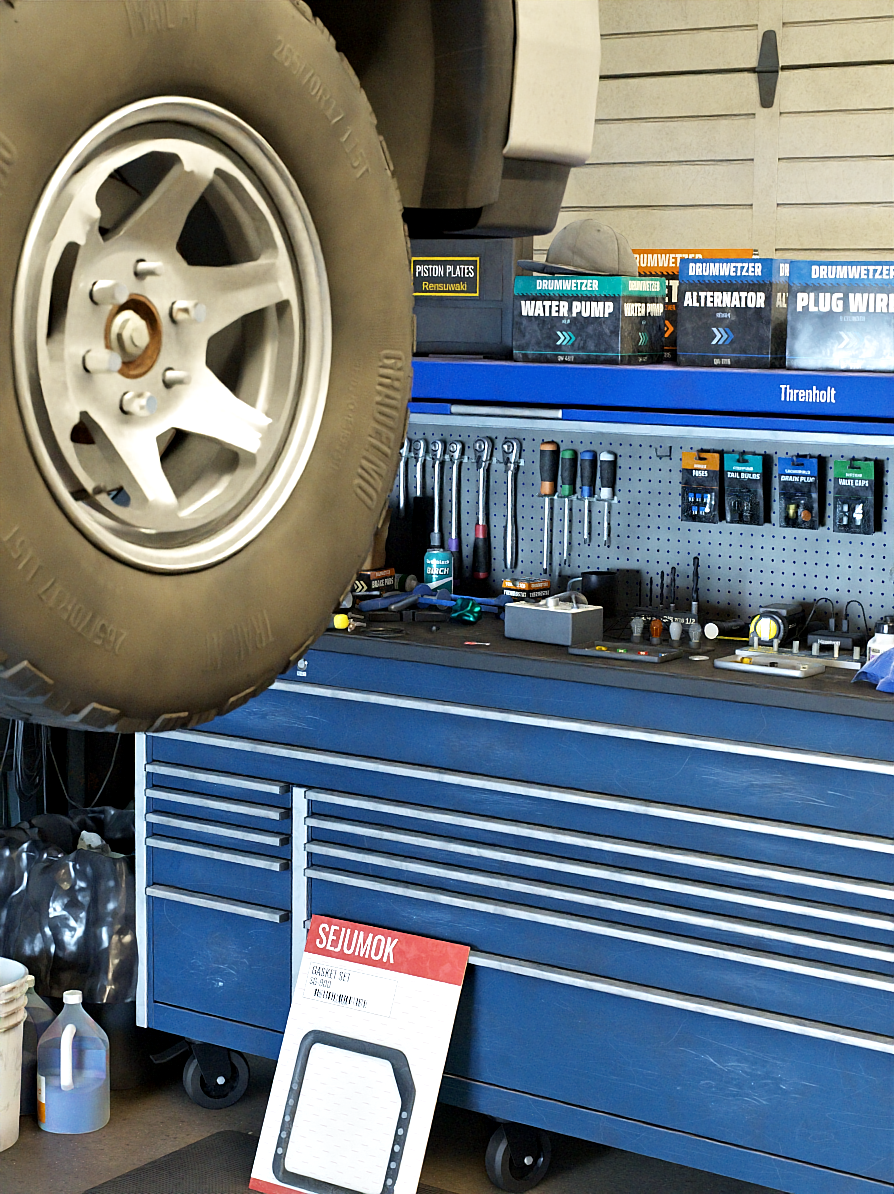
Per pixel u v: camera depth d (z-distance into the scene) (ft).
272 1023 16.130
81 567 7.010
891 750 13.192
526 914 14.662
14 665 6.880
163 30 7.083
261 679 7.817
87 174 7.106
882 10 16.418
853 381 13.155
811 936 13.534
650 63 17.535
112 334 7.464
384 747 15.312
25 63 6.623
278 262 7.772
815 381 13.292
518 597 16.380
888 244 16.568
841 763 13.274
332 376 8.028
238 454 7.902
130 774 21.022
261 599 7.719
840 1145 13.640
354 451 8.078
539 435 16.926
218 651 7.543
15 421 6.754
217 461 7.920
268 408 7.911
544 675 14.391
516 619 15.063
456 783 14.878
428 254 15.582
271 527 7.823
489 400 14.624
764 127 17.035
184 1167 15.730
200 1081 16.840
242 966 16.239
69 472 7.151
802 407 13.356
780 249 17.074
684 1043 14.193
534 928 14.757
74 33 6.767
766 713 13.634
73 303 7.270
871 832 13.317
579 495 16.778
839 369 13.627
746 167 17.157
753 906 13.816
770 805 13.680
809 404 13.328
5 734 18.299
